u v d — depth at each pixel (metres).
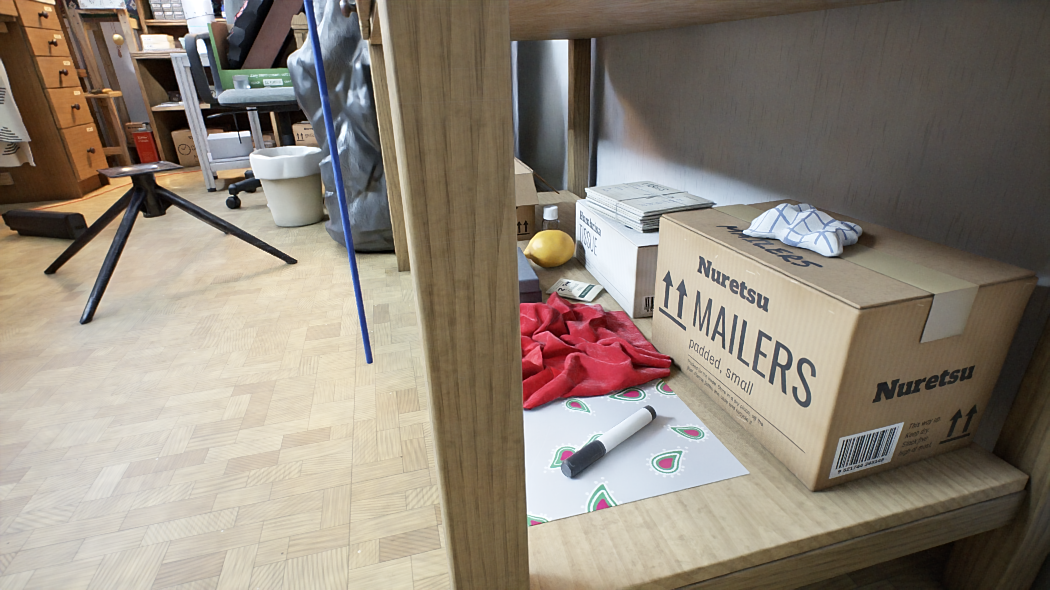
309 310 1.349
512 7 0.527
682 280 0.646
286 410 0.958
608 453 0.547
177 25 3.363
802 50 0.799
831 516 0.465
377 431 0.894
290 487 0.781
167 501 0.764
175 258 1.760
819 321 0.453
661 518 0.469
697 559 0.430
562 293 0.913
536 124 2.165
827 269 0.486
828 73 0.760
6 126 2.160
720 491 0.496
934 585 0.607
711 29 1.001
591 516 0.473
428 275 0.255
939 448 0.523
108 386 1.051
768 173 0.904
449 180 0.240
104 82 3.586
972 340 0.469
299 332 1.239
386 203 1.650
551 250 1.000
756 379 0.541
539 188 2.224
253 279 1.561
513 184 0.249
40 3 2.514
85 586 0.641
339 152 1.584
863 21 0.696
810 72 0.790
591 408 0.618
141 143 3.237
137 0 3.232
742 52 0.927
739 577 0.439
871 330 0.426
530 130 2.261
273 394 1.006
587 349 0.717
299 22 2.258
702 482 0.506
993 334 0.476
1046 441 0.487
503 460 0.311
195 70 2.170
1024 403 0.500
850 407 0.456
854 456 0.485
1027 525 0.512
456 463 0.303
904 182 0.671
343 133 1.582
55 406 0.993
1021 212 0.551
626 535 0.453
